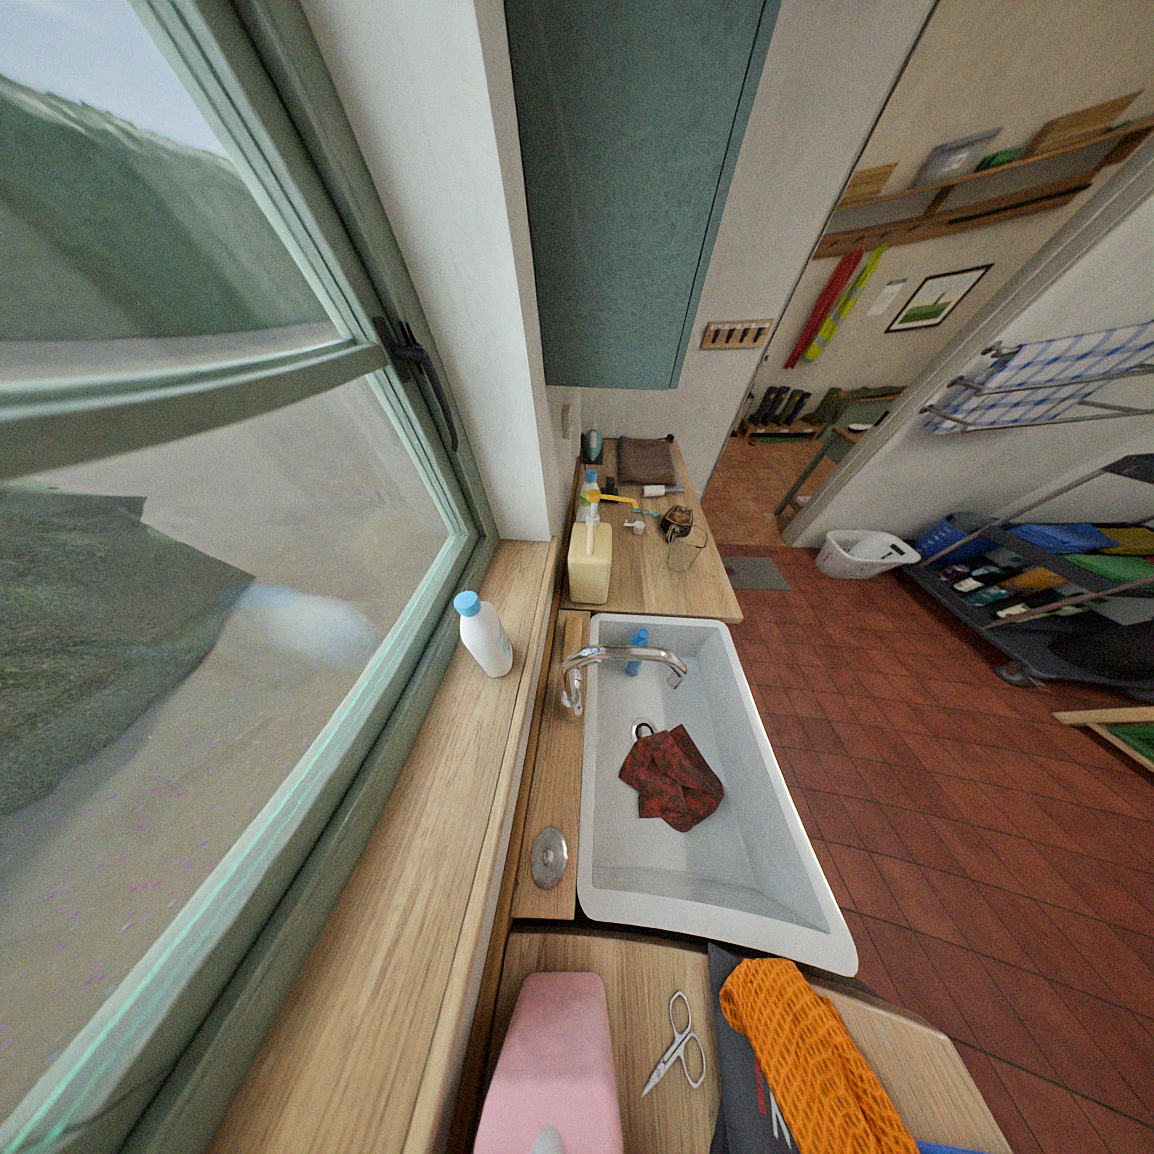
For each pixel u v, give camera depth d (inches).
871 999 20.00
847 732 60.42
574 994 16.64
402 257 16.08
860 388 146.96
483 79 13.17
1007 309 58.17
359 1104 12.35
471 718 19.13
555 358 23.04
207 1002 11.86
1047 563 64.98
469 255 15.85
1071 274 55.08
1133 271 55.81
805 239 49.39
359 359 14.26
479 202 14.78
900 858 50.06
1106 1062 43.65
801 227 48.64
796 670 68.39
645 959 19.19
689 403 65.26
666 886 23.07
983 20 100.35
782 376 146.95
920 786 56.04
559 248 19.13
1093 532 67.12
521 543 30.99
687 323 21.35
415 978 13.40
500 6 15.16
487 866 14.97
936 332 138.72
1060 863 52.61
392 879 14.86
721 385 62.57
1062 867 52.38
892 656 72.19
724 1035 17.81
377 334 15.21
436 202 14.94
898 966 44.29
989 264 126.48
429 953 13.68
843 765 56.74
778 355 140.97
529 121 16.76
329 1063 12.73
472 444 23.21
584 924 21.22
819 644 73.30
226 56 11.42
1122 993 46.60
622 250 19.05
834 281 121.83
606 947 19.34
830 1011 18.86
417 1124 12.12
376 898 14.58
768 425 153.13
